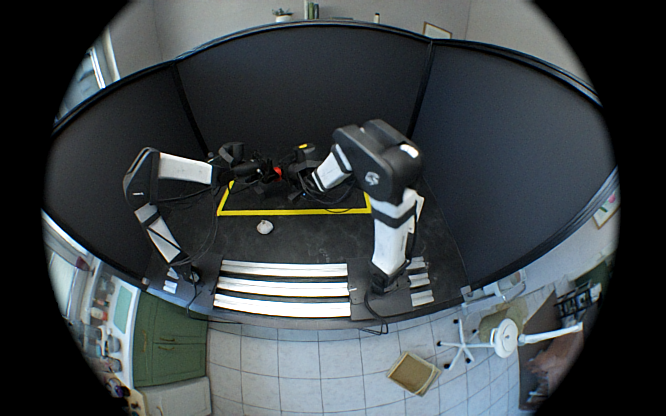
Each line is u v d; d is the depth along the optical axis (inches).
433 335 39.00
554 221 6.30
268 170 21.47
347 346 39.37
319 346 39.30
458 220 22.70
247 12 22.42
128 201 6.59
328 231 24.71
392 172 7.16
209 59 19.44
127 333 9.72
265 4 21.61
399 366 33.66
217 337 36.91
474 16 16.17
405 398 25.81
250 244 22.87
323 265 19.81
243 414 20.14
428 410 20.66
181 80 20.72
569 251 9.53
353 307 16.38
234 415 18.95
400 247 11.30
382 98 30.45
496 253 14.31
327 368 34.71
